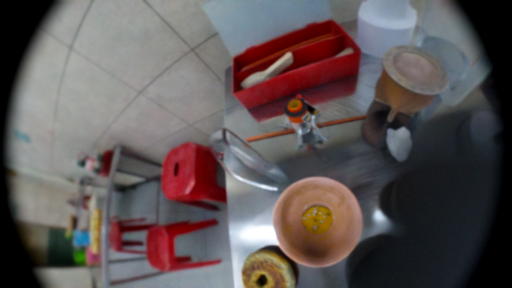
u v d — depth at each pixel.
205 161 0.734
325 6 0.293
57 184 1.654
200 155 0.710
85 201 2.467
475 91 0.130
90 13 0.193
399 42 0.194
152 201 1.601
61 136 0.590
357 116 0.239
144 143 0.860
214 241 1.093
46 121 0.441
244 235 0.261
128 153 0.866
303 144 0.269
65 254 2.094
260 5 0.297
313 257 0.169
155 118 0.661
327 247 0.180
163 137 0.829
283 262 0.194
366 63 0.258
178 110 0.640
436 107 0.172
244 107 0.361
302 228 0.215
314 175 0.244
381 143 0.208
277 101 0.324
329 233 0.195
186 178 0.653
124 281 0.578
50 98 0.348
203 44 0.383
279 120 0.307
